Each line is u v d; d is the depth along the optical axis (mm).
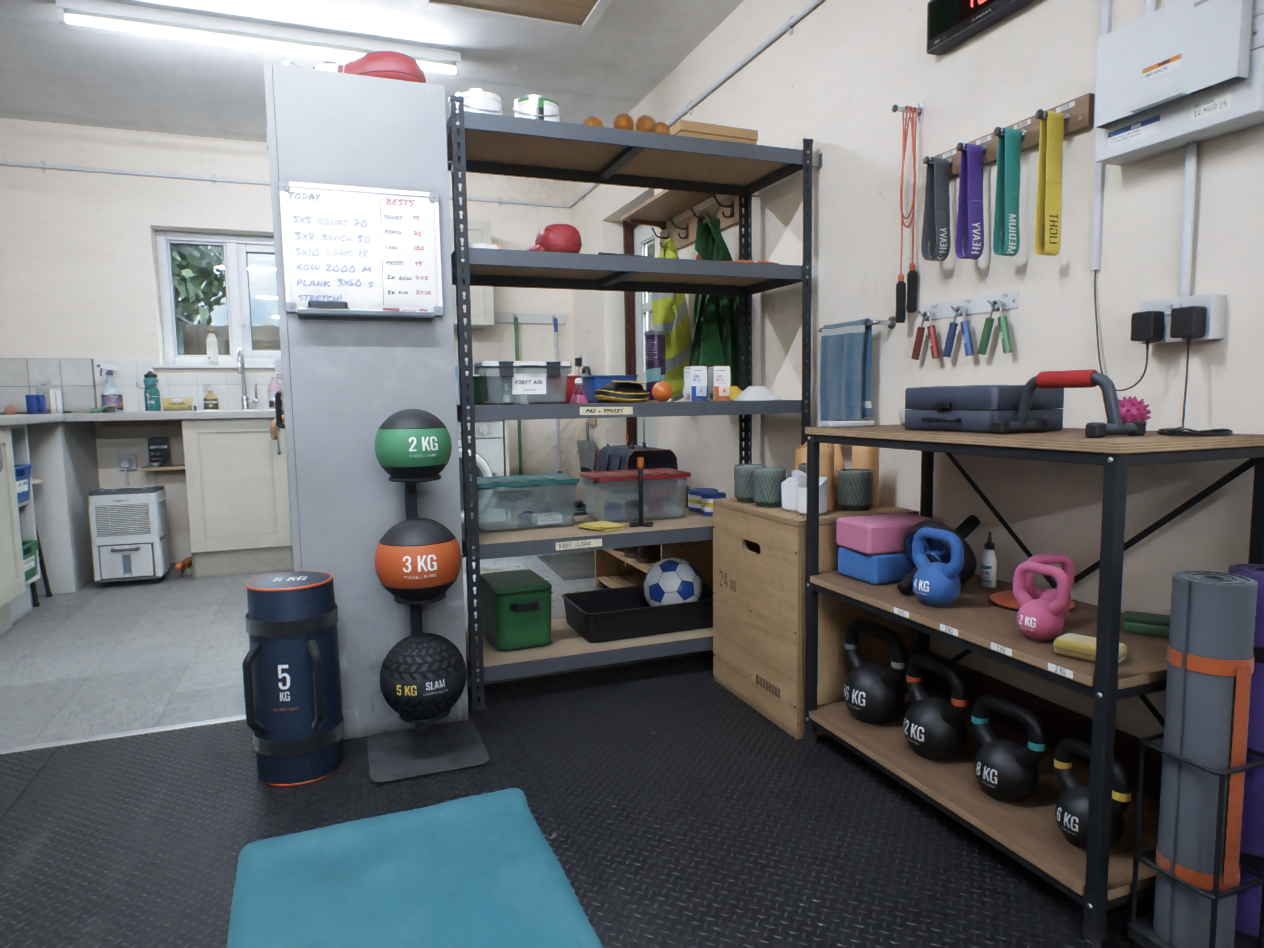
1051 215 1785
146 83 3827
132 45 3422
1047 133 1762
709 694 2514
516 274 2730
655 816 1784
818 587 2056
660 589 2824
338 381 2123
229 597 3876
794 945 1358
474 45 3471
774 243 2997
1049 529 1905
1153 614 1562
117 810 1846
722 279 2916
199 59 3570
